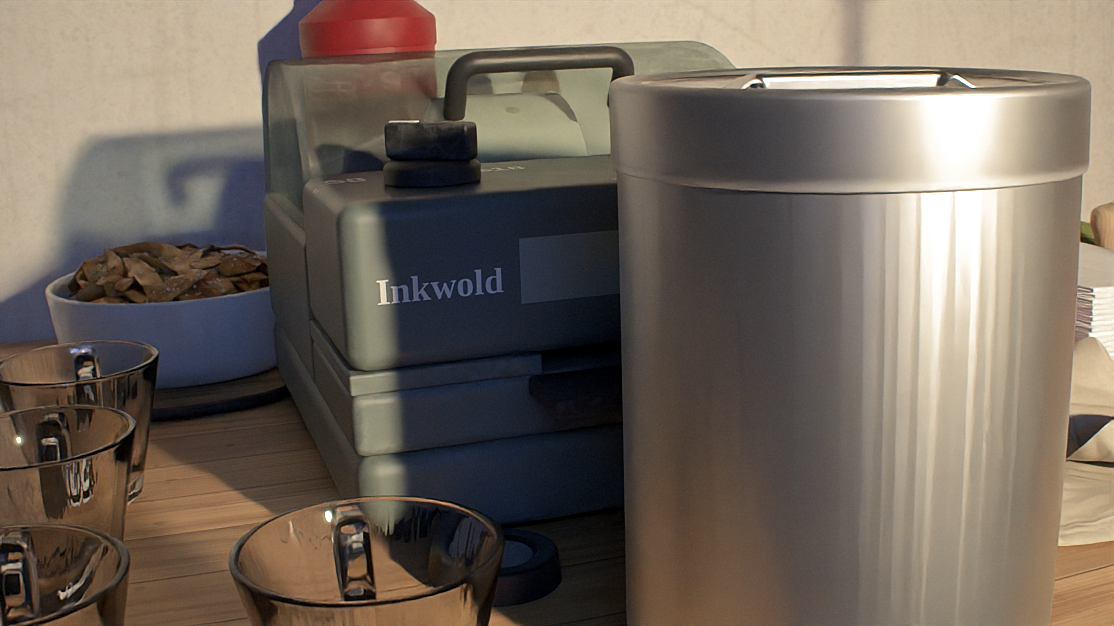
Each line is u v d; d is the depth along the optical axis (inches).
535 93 22.69
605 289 17.24
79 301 26.19
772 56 35.49
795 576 12.03
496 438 17.27
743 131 11.26
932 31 36.99
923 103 10.77
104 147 30.33
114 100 30.18
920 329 11.29
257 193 31.76
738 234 11.58
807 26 35.65
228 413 24.18
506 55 19.62
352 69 21.04
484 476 17.26
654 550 13.23
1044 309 11.78
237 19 30.72
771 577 12.14
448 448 17.17
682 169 11.79
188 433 23.04
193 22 30.40
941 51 37.23
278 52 31.21
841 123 10.88
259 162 31.62
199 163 31.15
